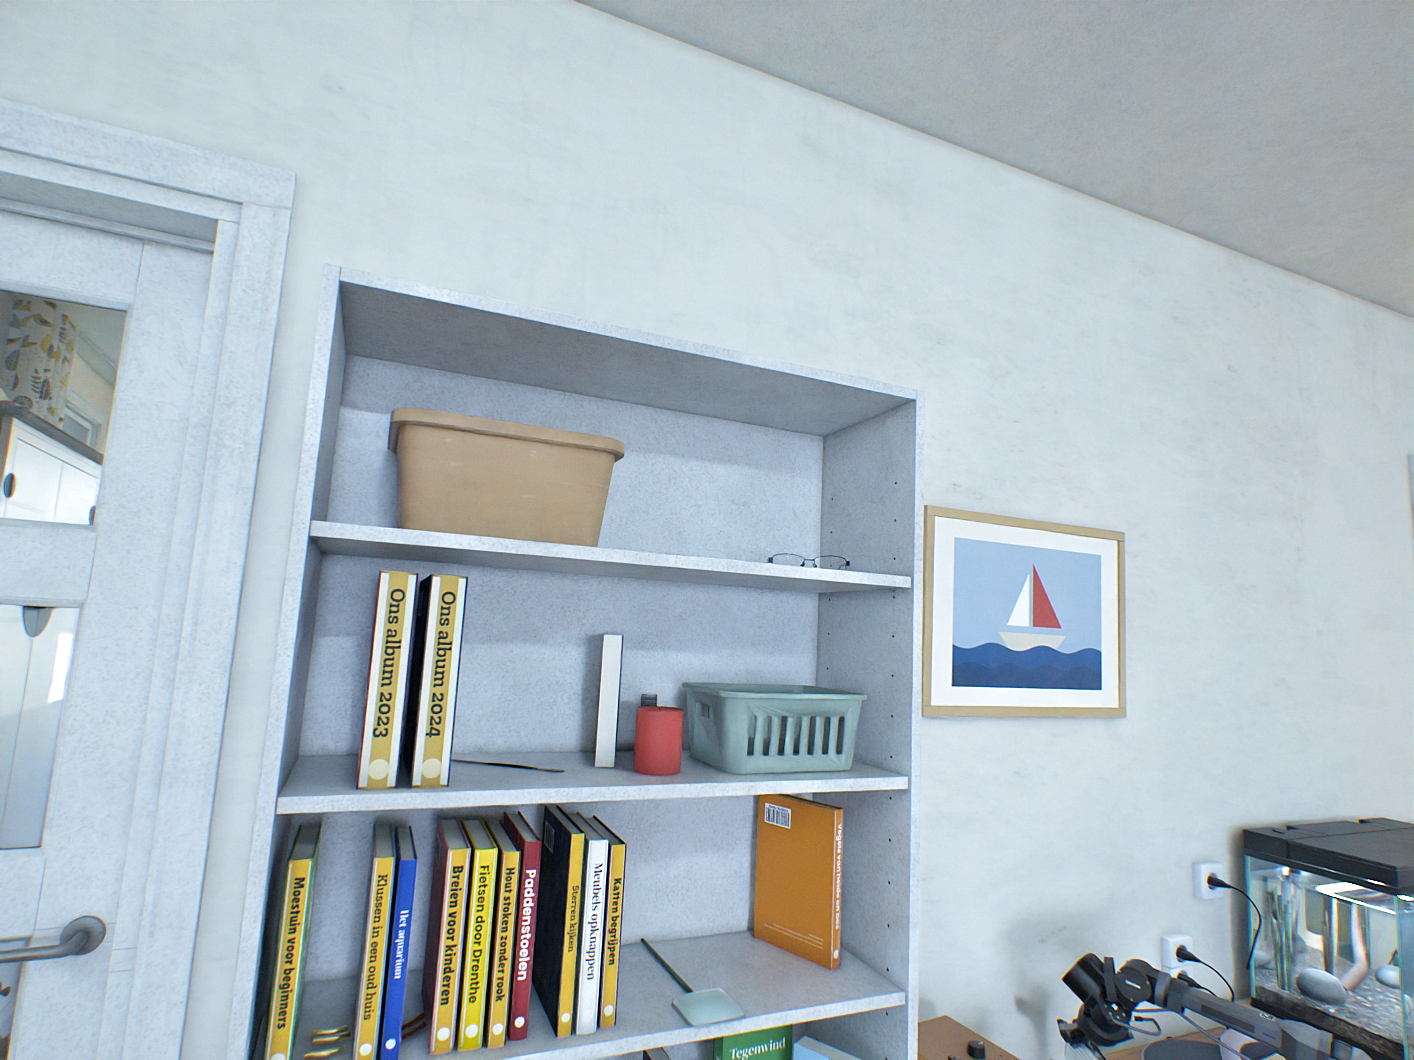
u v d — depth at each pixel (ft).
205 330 3.699
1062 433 5.975
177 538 3.565
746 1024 3.361
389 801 2.886
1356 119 5.339
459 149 4.291
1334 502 7.362
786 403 4.269
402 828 3.466
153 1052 3.295
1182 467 6.512
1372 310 8.004
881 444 4.336
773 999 3.550
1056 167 6.039
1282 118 5.367
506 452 3.329
